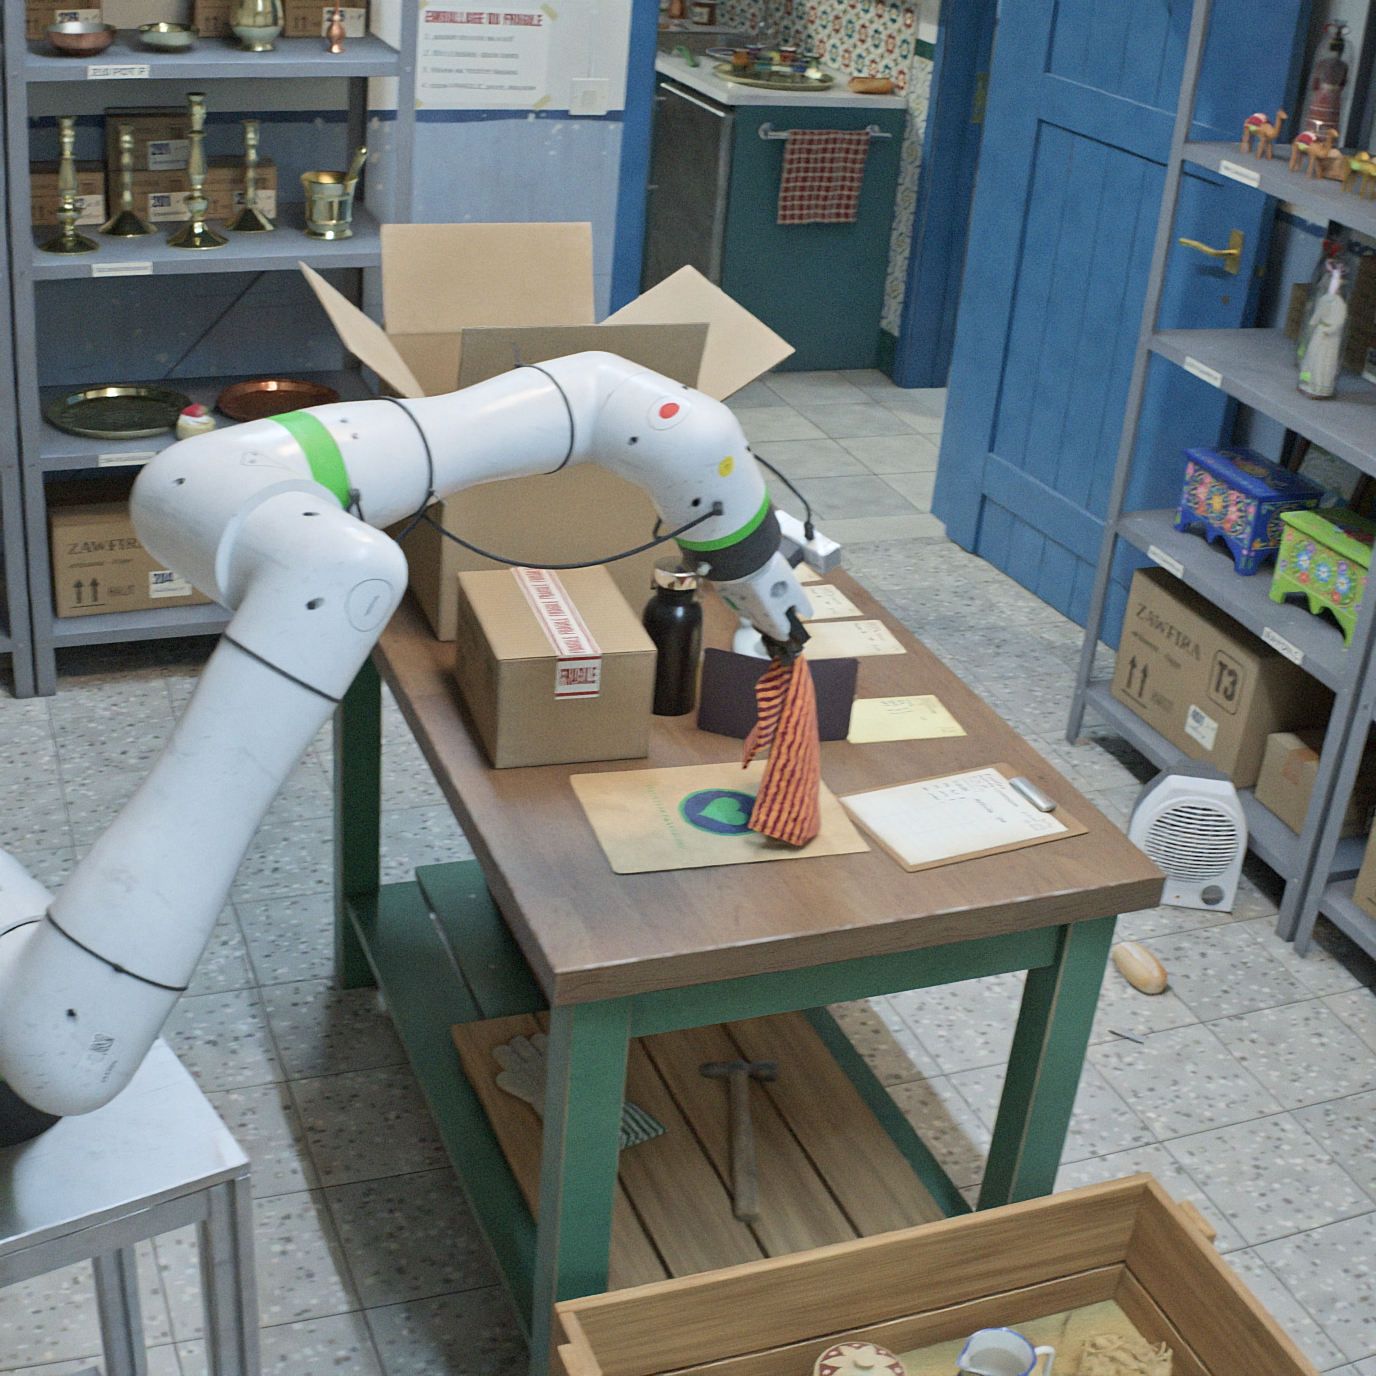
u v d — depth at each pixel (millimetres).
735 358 2496
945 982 2099
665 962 1883
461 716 2282
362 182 4129
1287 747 3565
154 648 4173
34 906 1508
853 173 5965
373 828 3006
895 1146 2555
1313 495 3609
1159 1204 2142
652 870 2010
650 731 2287
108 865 1431
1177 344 3645
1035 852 2107
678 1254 2339
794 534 1960
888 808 2161
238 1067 2926
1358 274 3558
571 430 1792
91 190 3800
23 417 3651
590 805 2118
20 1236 1516
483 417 1739
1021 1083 2239
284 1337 2438
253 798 1455
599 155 4309
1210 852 3604
